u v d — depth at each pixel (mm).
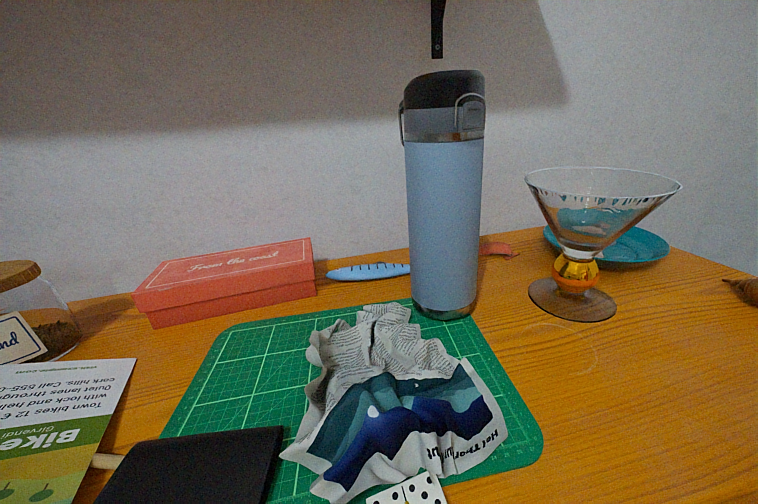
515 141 545
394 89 463
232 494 194
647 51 540
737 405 249
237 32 392
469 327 344
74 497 218
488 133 527
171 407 274
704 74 586
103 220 438
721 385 265
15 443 227
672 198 693
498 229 610
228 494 194
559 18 482
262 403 268
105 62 375
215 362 317
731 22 558
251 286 389
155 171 429
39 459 220
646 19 517
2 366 284
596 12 492
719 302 365
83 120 391
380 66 446
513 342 322
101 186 422
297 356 318
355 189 509
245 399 273
